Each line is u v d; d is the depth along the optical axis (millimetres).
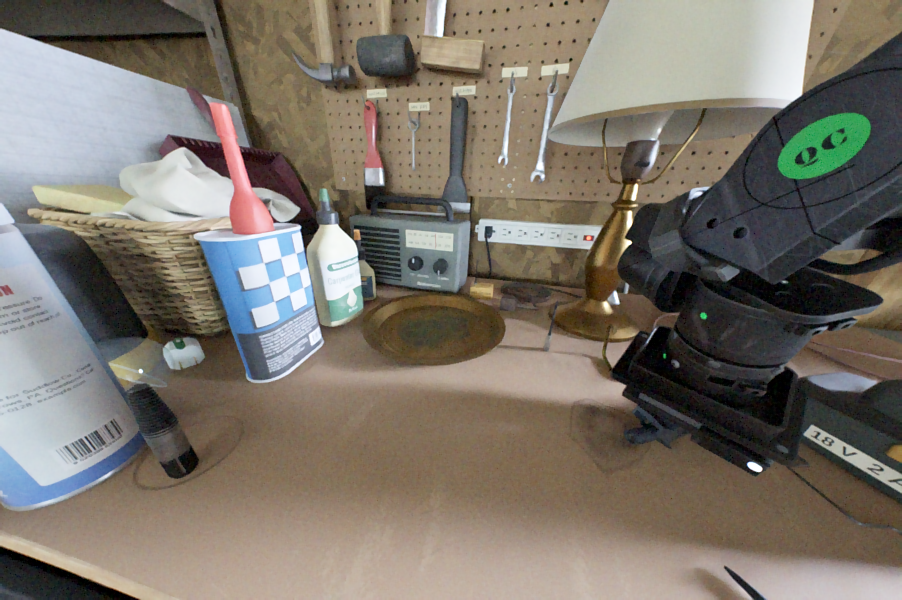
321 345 371
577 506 196
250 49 650
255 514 185
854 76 109
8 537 176
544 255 672
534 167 581
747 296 152
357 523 182
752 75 239
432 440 241
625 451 239
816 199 118
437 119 590
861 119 107
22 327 162
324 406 273
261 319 277
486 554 169
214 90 710
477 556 168
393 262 557
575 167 583
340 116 636
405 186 664
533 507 194
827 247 120
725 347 169
